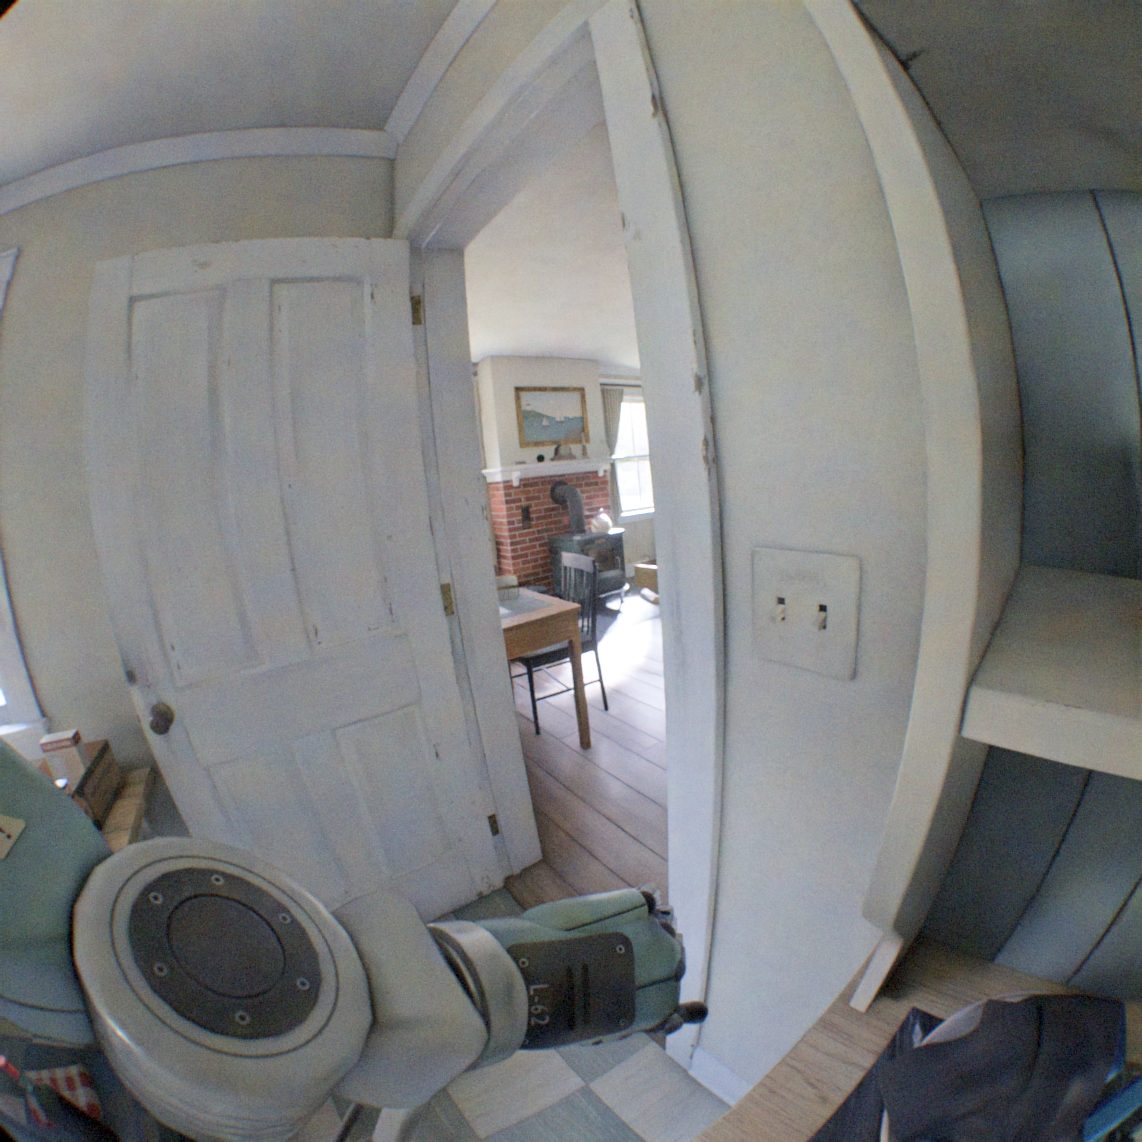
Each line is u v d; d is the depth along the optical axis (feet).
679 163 1.346
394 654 3.921
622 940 0.389
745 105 1.058
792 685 1.501
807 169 1.009
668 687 1.926
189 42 1.151
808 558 1.358
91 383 2.094
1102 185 0.354
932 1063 0.520
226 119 2.302
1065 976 0.581
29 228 1.498
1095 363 0.563
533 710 8.280
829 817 1.431
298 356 3.149
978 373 0.356
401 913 0.294
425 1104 0.248
